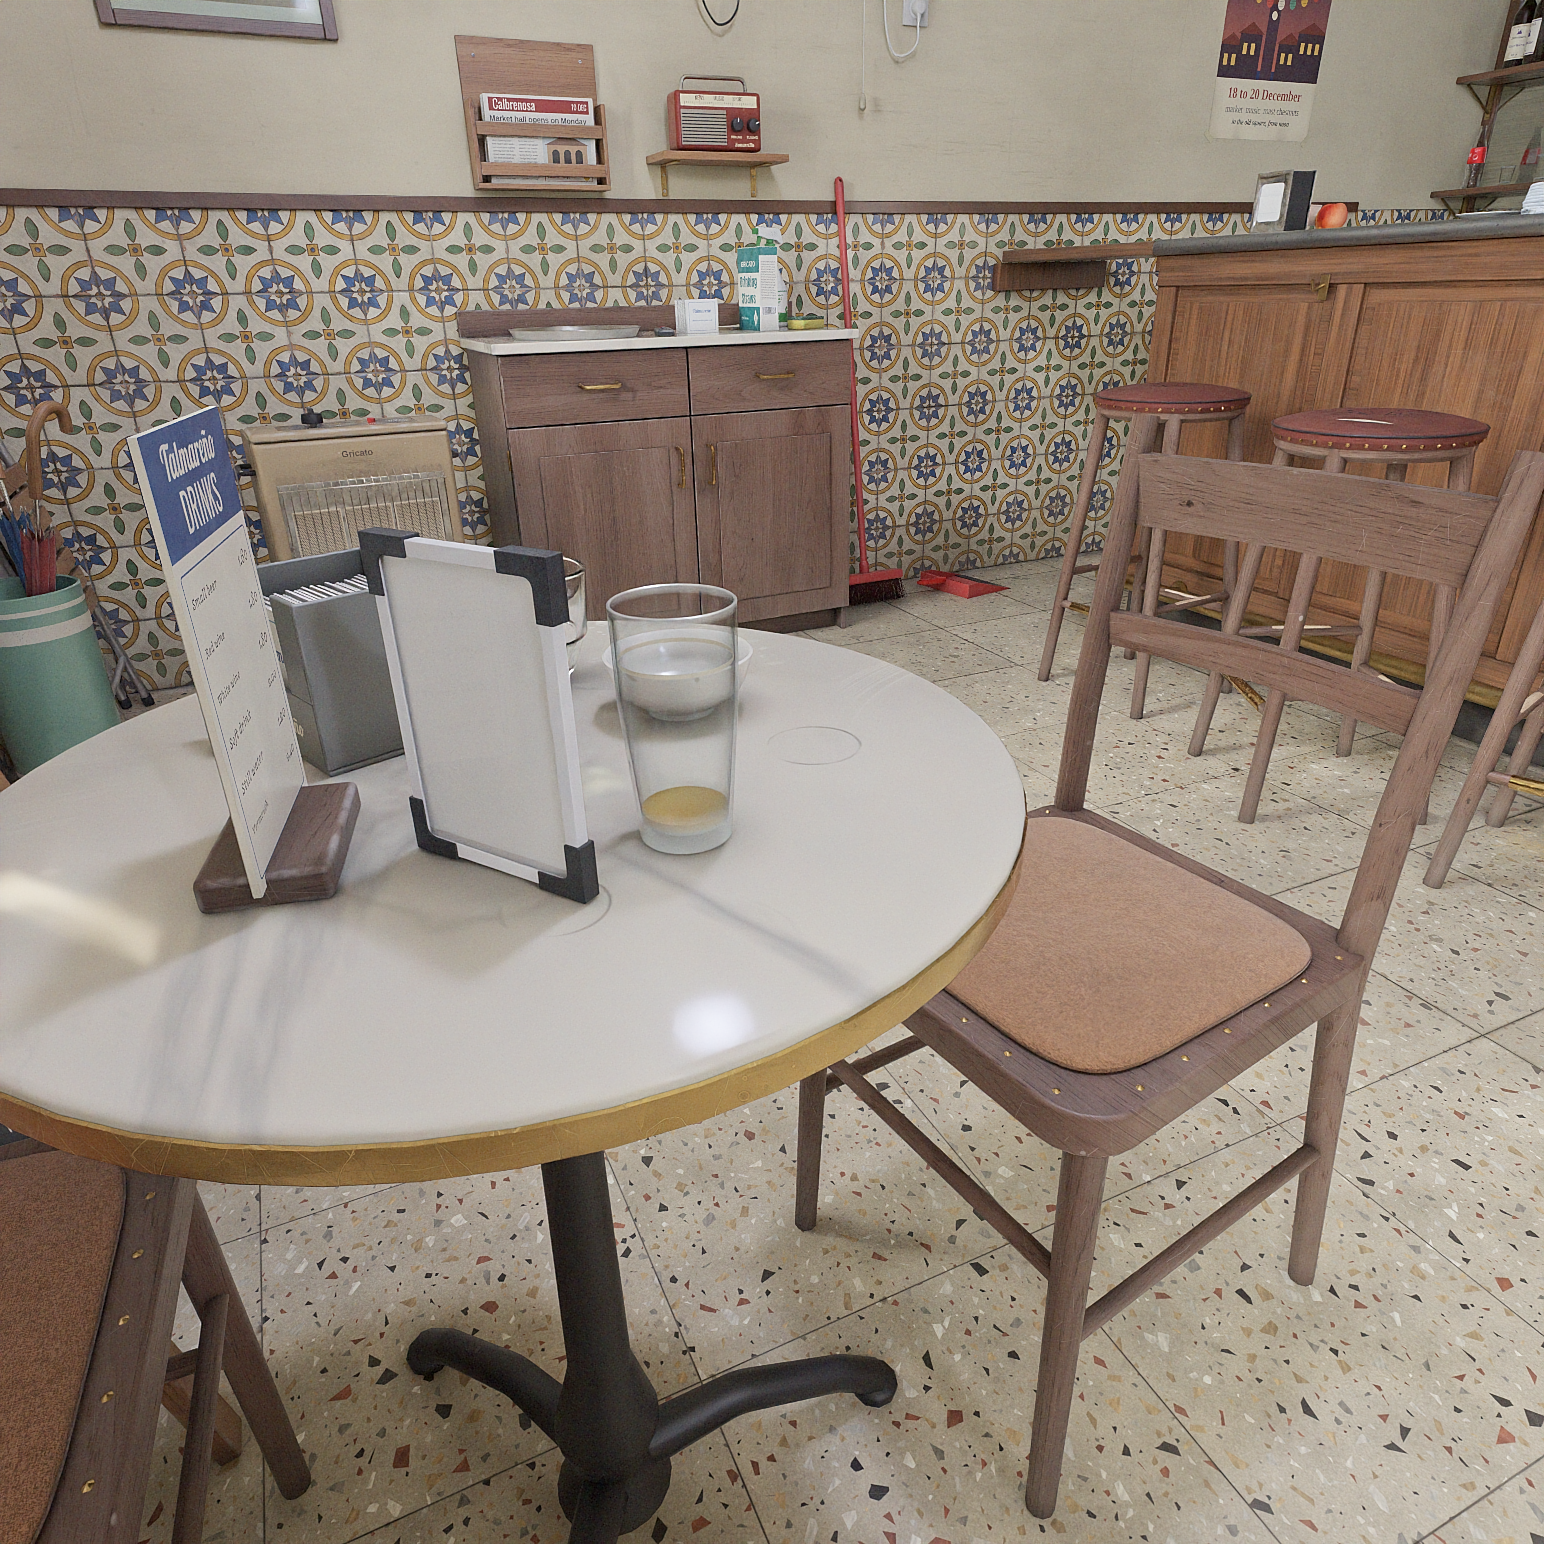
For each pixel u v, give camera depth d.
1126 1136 0.760
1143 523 1.067
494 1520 0.938
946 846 0.525
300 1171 0.364
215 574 0.461
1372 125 3.965
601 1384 0.832
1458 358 2.260
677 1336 1.094
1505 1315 1.100
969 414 3.700
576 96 2.810
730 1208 1.243
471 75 2.694
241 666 0.482
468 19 2.658
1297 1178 1.268
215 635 0.451
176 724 0.699
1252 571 2.153
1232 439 2.475
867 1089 1.024
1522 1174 1.268
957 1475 0.963
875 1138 1.339
